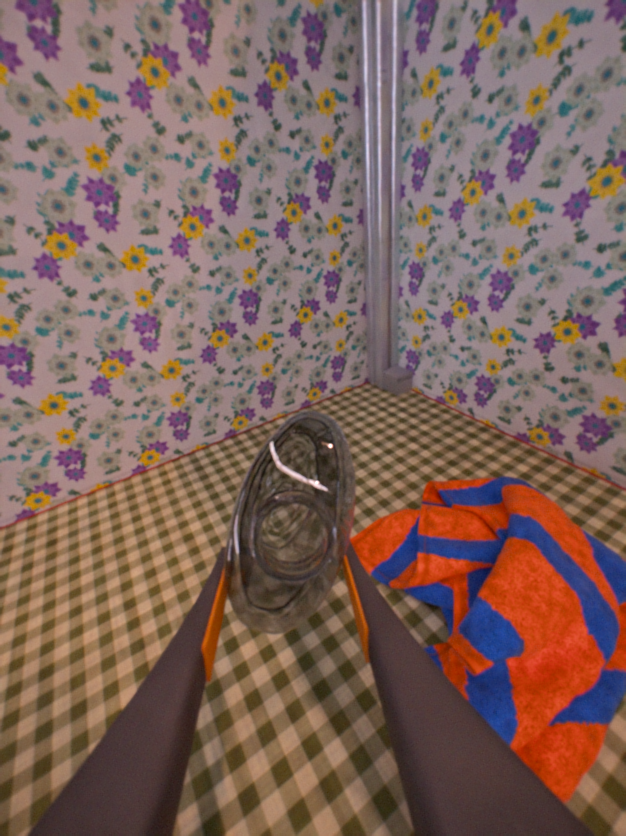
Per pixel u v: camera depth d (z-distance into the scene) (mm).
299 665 284
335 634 301
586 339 383
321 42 430
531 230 392
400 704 83
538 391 448
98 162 368
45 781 240
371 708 255
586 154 331
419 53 429
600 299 360
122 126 367
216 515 432
